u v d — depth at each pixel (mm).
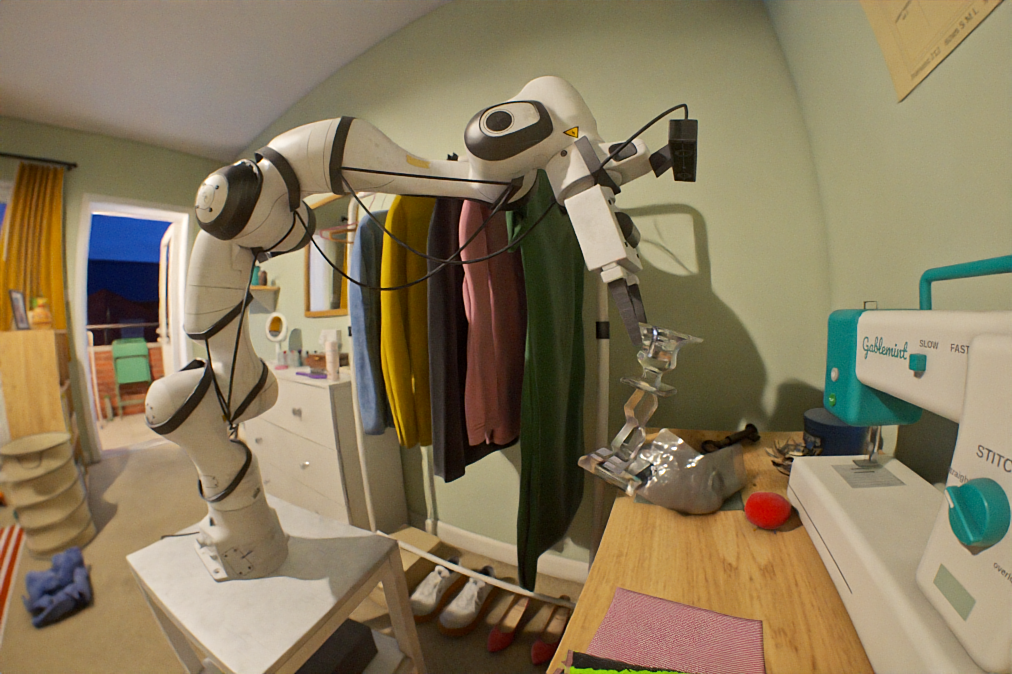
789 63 659
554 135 364
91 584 547
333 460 1121
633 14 873
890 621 103
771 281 774
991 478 71
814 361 722
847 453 417
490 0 1126
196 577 369
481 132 355
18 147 801
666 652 189
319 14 1163
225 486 415
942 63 177
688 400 894
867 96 378
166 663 436
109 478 1275
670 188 888
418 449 1376
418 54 1315
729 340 836
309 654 322
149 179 1805
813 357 723
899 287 400
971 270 129
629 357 972
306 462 1219
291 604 376
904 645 81
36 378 764
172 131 1712
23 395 693
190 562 398
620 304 334
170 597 304
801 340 739
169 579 339
